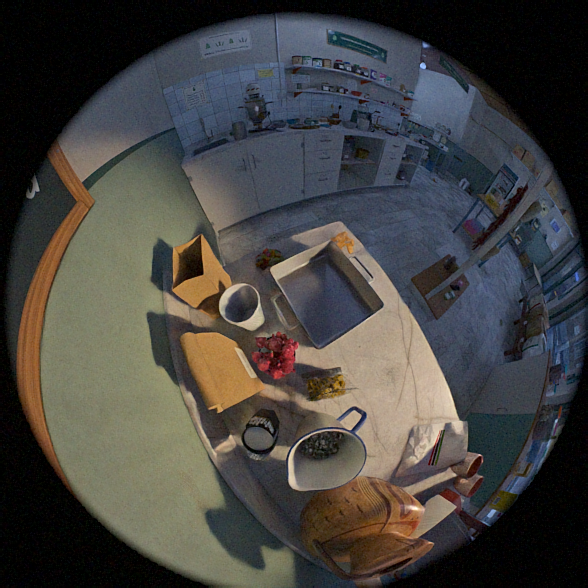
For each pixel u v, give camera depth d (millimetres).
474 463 131
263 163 1097
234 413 314
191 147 944
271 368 320
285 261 396
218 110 717
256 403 324
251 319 294
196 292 284
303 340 375
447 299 1112
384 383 330
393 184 1888
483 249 515
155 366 210
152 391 175
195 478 131
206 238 1039
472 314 1194
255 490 205
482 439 404
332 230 497
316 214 1675
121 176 168
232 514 115
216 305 353
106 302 140
